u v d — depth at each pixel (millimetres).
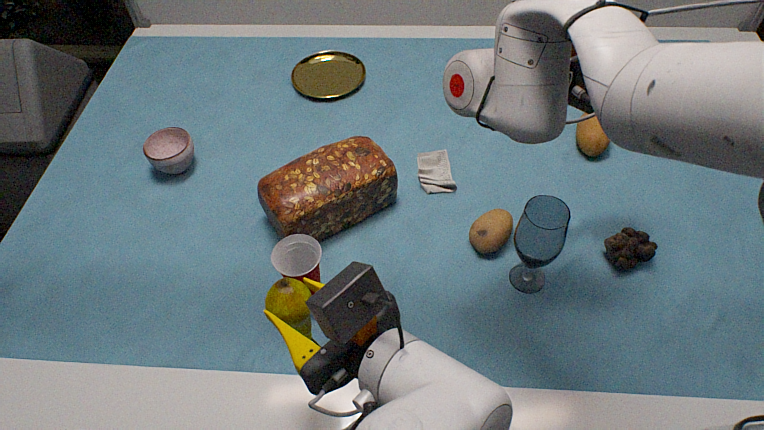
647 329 874
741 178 1062
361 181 956
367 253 989
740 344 851
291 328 604
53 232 1050
